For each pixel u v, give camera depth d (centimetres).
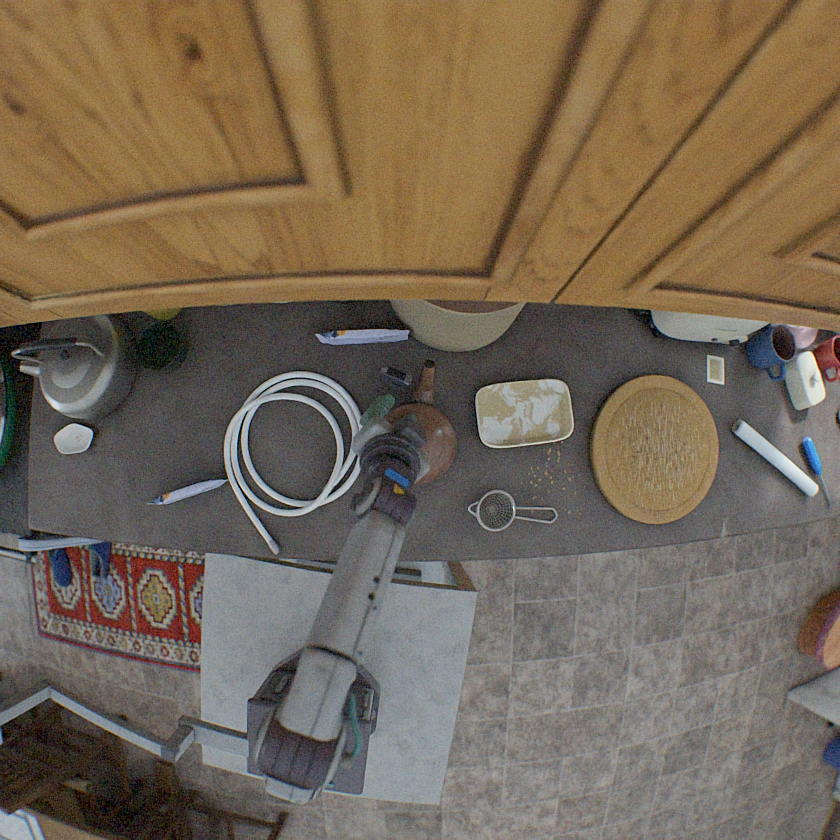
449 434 76.3
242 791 154.4
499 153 21.7
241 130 18.9
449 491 85.3
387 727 84.5
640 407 86.5
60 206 22.1
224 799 153.1
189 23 11.9
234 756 81.7
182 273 34.8
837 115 13.0
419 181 24.5
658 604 172.2
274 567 88.3
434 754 83.8
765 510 86.7
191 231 28.3
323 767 28.5
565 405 86.5
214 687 84.0
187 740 59.7
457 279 36.9
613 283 38.0
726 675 168.1
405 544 83.8
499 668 167.3
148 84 14.6
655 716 165.2
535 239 31.0
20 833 78.3
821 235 23.8
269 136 19.7
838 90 12.1
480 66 15.7
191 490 78.3
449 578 109.6
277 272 35.9
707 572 174.4
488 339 83.6
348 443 85.8
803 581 174.7
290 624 86.8
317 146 19.8
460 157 22.2
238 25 12.6
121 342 79.5
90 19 10.3
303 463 85.1
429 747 84.1
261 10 11.4
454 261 35.2
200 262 33.2
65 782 105.8
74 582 163.5
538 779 160.2
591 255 33.5
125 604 163.8
